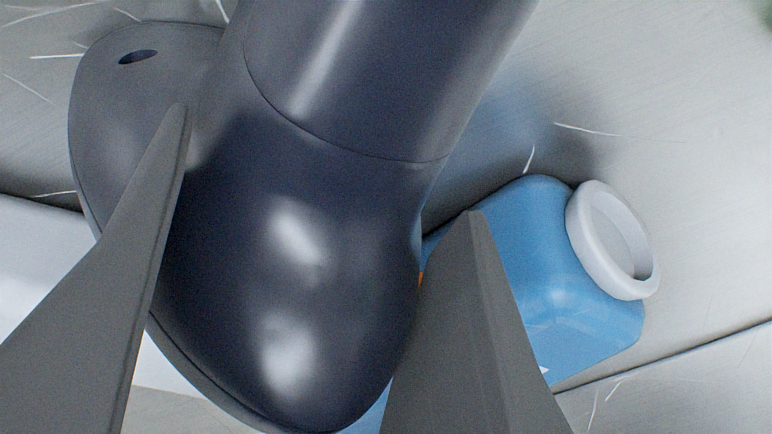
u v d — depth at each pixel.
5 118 0.195
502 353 0.116
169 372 0.224
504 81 0.201
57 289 0.091
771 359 0.304
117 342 0.090
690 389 0.315
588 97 0.208
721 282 0.286
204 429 0.342
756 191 0.245
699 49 0.197
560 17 0.186
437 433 0.122
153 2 0.173
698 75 0.204
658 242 0.262
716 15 0.188
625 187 0.238
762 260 0.277
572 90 0.205
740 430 0.299
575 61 0.198
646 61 0.199
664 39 0.194
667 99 0.210
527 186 0.221
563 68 0.199
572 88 0.205
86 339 0.088
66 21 0.174
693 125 0.219
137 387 0.309
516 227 0.217
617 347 0.220
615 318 0.213
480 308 0.122
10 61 0.181
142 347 0.214
